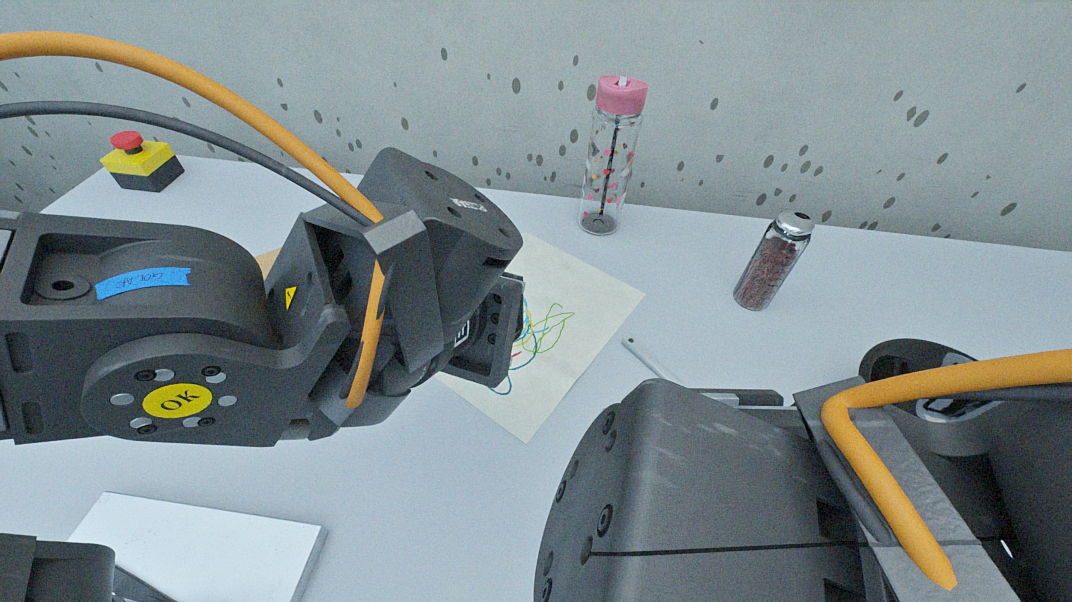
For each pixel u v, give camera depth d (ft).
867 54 2.147
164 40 2.635
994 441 0.317
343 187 0.457
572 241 2.285
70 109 0.399
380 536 1.352
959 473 0.348
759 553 0.315
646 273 2.150
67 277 0.461
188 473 1.454
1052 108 2.194
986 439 0.336
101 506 1.325
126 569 1.222
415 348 0.616
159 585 1.201
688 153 2.652
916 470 0.304
